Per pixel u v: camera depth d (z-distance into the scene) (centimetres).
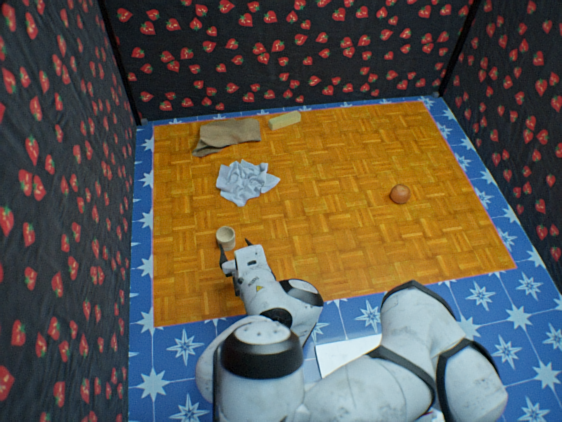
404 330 60.5
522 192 121.9
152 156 136.7
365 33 132.8
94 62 99.5
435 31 136.4
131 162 130.0
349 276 112.2
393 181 132.9
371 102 156.7
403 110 154.2
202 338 101.0
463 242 119.7
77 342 68.3
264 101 149.2
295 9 121.8
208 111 148.3
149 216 122.3
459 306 107.9
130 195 123.1
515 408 92.4
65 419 58.7
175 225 120.4
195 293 107.9
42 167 63.6
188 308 105.3
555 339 102.6
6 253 49.7
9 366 46.4
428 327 60.6
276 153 138.7
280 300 80.2
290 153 138.9
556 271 111.3
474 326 104.6
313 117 150.0
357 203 127.1
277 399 46.1
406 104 156.4
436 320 62.9
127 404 90.5
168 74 132.5
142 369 96.0
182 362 97.3
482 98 135.0
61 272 66.0
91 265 81.0
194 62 130.7
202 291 108.3
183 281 109.8
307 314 84.4
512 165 124.8
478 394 57.4
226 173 129.3
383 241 119.2
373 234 120.5
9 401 45.0
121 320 96.3
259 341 47.2
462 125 149.2
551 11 99.6
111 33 115.2
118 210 107.2
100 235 89.4
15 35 57.9
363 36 133.7
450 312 67.6
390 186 131.6
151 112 143.8
